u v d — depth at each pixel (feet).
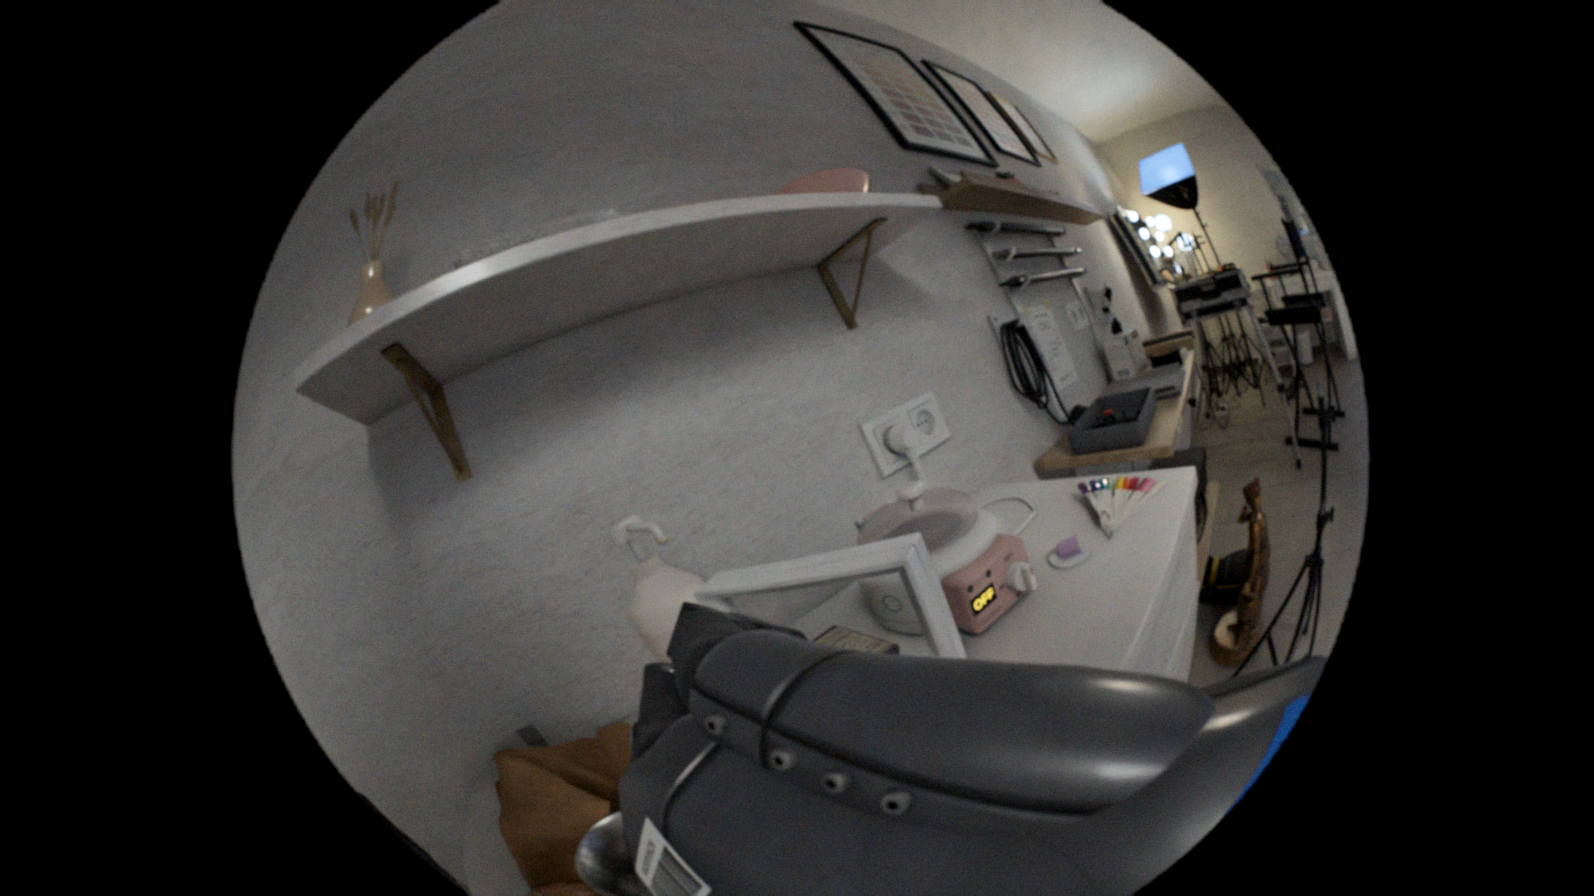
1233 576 2.555
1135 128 6.316
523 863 0.393
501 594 1.130
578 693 1.197
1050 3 1.810
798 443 1.725
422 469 1.034
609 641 1.287
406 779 0.673
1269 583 2.252
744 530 1.578
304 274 0.630
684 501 1.483
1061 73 4.139
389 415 0.972
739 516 1.575
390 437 0.972
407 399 0.983
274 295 0.469
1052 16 2.221
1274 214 3.641
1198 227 6.679
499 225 1.191
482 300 0.806
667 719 0.197
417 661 0.907
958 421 2.200
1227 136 3.330
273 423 0.598
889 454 1.889
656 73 1.544
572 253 0.856
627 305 1.372
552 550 1.241
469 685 0.998
